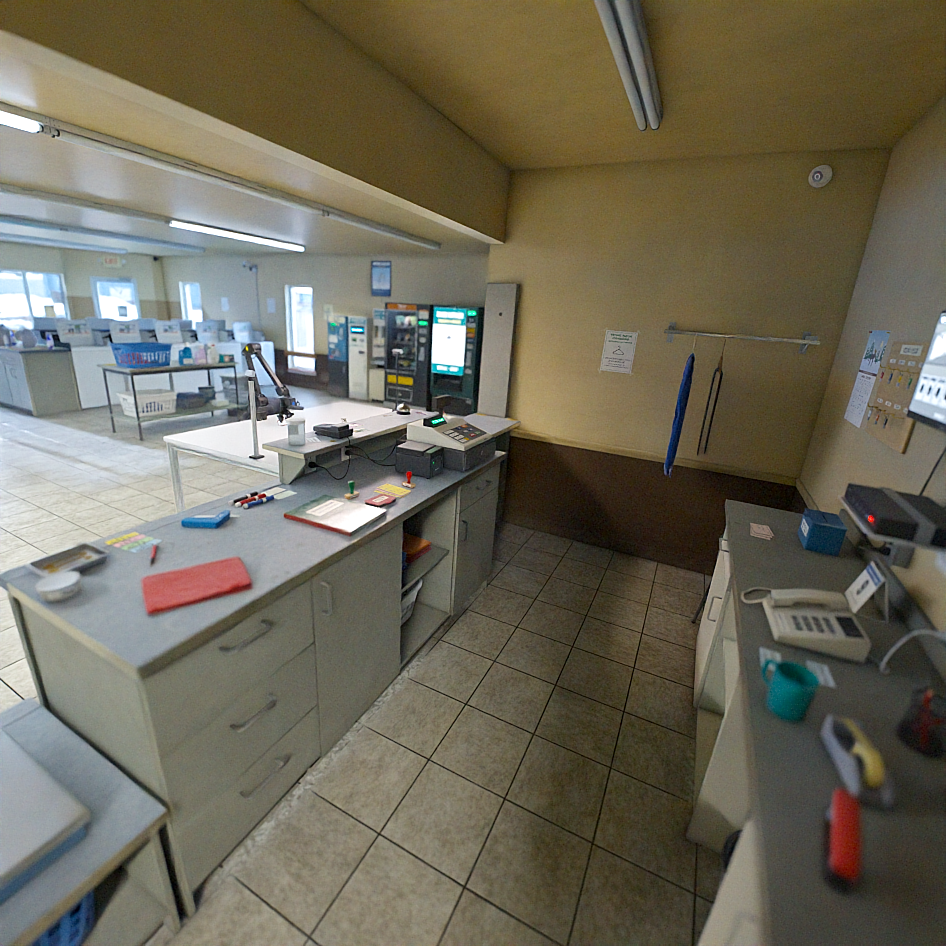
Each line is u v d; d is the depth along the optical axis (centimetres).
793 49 163.2
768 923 61.3
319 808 159.7
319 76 169.6
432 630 238.2
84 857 97.1
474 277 770.7
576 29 162.7
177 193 453.5
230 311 1048.6
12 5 95.6
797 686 92.4
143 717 104.0
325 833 151.9
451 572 245.3
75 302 1070.2
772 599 132.7
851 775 80.4
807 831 73.6
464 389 744.3
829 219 255.6
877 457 181.5
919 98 186.9
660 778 178.6
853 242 253.4
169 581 124.5
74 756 119.1
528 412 365.6
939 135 180.1
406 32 171.3
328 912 131.2
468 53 182.9
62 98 242.5
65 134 277.9
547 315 340.0
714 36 160.2
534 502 382.8
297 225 598.8
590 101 216.0
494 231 322.1
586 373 337.9
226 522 162.6
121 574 127.7
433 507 239.9
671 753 189.7
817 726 94.4
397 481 213.6
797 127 224.5
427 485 211.1
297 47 159.0
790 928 60.8
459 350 731.1
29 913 86.9
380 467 231.3
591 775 178.3
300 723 152.4
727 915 87.4
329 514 170.2
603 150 276.0
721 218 278.2
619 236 305.7
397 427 247.5
